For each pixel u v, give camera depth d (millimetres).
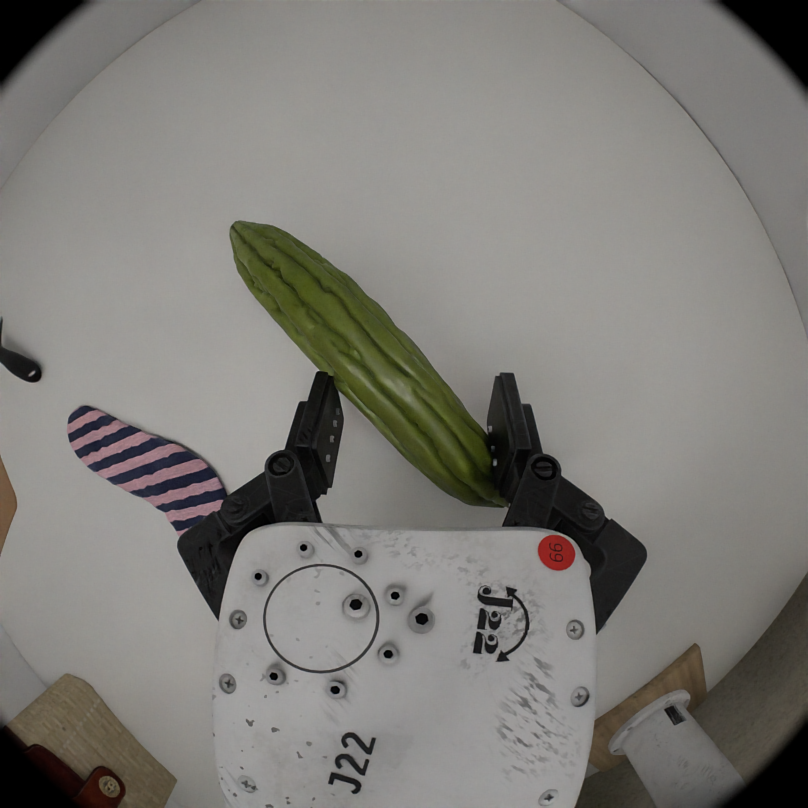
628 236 232
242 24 213
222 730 52
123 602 248
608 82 221
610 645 252
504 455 125
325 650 68
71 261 229
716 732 251
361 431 239
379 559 86
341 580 82
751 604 256
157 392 237
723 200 228
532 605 75
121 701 259
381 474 241
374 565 85
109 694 259
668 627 253
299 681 62
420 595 78
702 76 157
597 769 271
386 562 85
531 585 79
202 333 235
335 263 233
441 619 73
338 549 89
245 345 236
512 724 54
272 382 237
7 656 222
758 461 244
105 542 244
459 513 243
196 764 266
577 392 239
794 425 243
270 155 227
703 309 236
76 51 132
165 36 209
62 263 229
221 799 275
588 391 239
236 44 216
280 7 212
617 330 236
